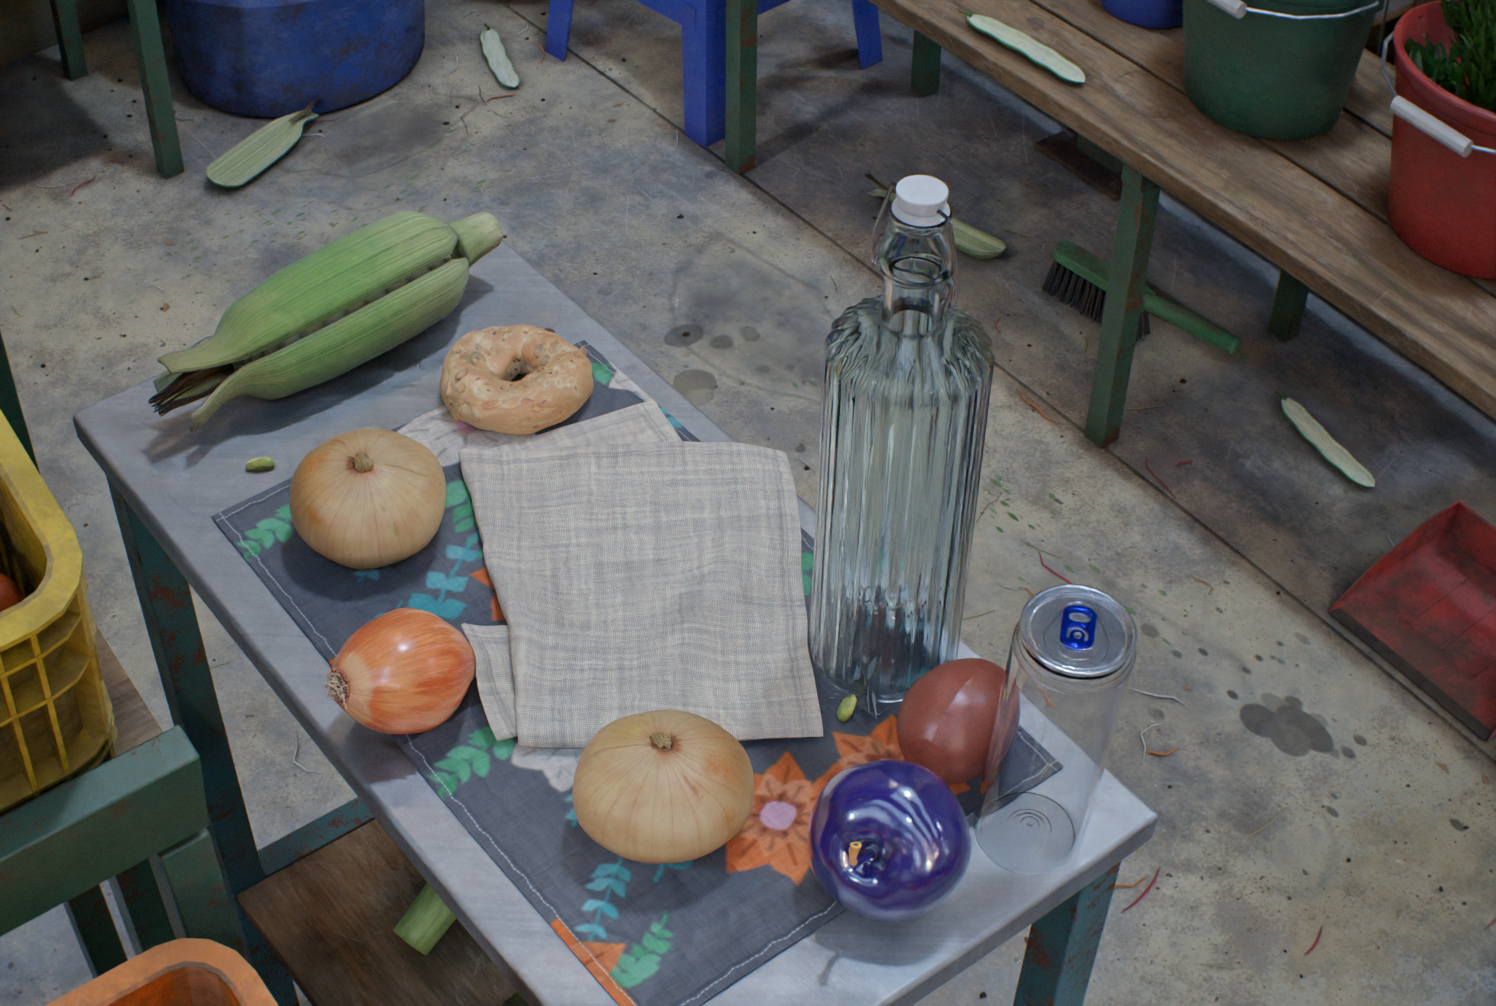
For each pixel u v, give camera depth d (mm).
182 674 1439
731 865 1038
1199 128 2107
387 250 1279
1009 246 2655
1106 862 1047
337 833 1663
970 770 1039
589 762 1023
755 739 1089
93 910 1604
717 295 2588
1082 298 2545
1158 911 1924
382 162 2811
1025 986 1177
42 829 959
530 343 1289
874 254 966
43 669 904
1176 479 2342
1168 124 2112
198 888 1085
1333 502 2313
